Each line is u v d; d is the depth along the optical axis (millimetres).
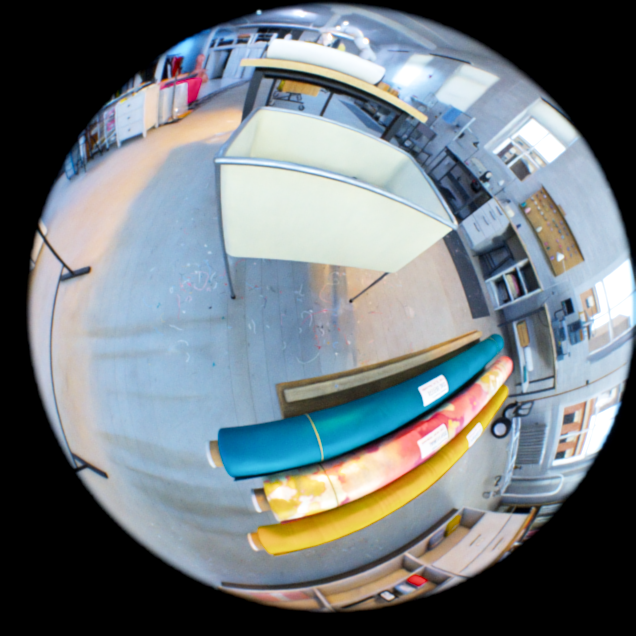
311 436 275
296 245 477
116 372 447
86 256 428
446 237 1904
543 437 930
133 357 524
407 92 2661
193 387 624
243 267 889
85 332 372
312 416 316
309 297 976
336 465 287
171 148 913
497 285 2064
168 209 792
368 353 999
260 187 287
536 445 982
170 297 692
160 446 440
